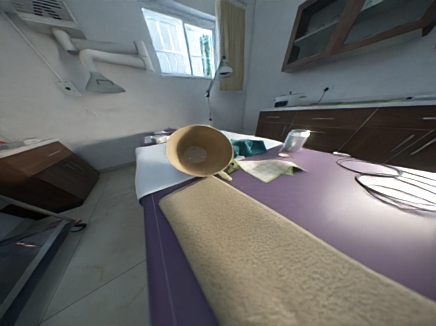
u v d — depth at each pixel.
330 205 0.201
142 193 0.264
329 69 1.127
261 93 1.806
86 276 0.535
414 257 0.129
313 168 0.315
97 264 0.576
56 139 1.010
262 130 1.635
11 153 0.649
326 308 0.096
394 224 0.163
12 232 0.727
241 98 2.050
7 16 0.716
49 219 0.869
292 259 0.127
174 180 0.310
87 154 1.343
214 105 1.846
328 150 1.111
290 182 0.267
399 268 0.121
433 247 0.136
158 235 0.175
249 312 0.096
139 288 0.484
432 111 0.637
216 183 0.266
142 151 0.565
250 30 1.484
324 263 0.121
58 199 0.858
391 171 0.276
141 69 1.166
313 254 0.129
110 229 0.751
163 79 1.307
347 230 0.160
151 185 0.287
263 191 0.246
